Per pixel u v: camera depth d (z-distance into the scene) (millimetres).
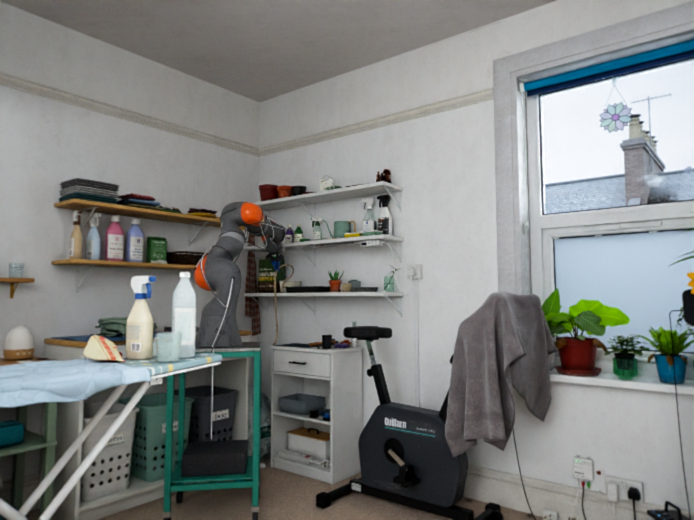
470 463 2822
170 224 3389
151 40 3085
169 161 3407
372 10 2765
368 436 2734
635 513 2289
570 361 2480
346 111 3509
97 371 1373
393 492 2623
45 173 2810
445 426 2272
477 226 2876
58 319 2824
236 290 2653
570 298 2717
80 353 2504
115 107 3115
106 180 3070
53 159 2845
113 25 2917
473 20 2868
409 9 2757
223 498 2801
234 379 3346
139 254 3064
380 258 3266
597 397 2454
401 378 3120
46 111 2830
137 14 2803
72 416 2515
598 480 2432
